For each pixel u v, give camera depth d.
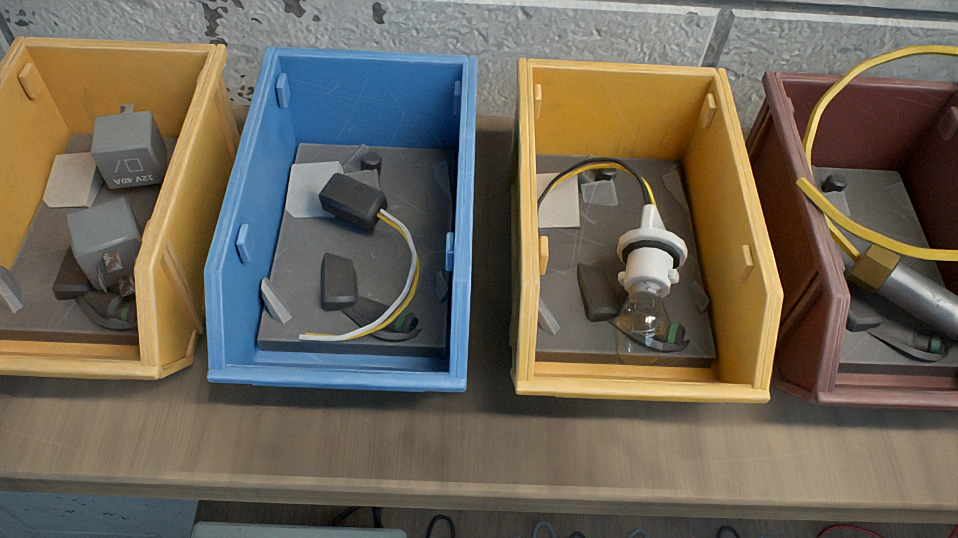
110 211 0.338
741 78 0.441
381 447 0.337
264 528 0.778
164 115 0.406
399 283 0.366
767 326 0.305
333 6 0.406
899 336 0.357
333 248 0.377
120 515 1.126
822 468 0.340
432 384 0.307
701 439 0.345
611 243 0.386
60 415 0.339
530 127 0.349
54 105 0.399
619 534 0.940
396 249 0.378
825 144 0.413
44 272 0.361
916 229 0.400
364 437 0.339
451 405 0.350
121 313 0.344
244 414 0.343
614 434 0.345
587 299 0.360
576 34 0.417
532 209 0.321
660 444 0.343
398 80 0.383
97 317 0.343
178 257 0.326
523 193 0.326
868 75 0.436
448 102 0.394
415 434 0.341
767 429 0.349
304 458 0.332
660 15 0.406
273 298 0.351
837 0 0.396
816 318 0.325
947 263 0.382
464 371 0.308
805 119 0.398
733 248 0.341
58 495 1.061
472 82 0.366
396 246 0.379
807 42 0.419
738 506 0.332
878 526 0.958
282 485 0.326
